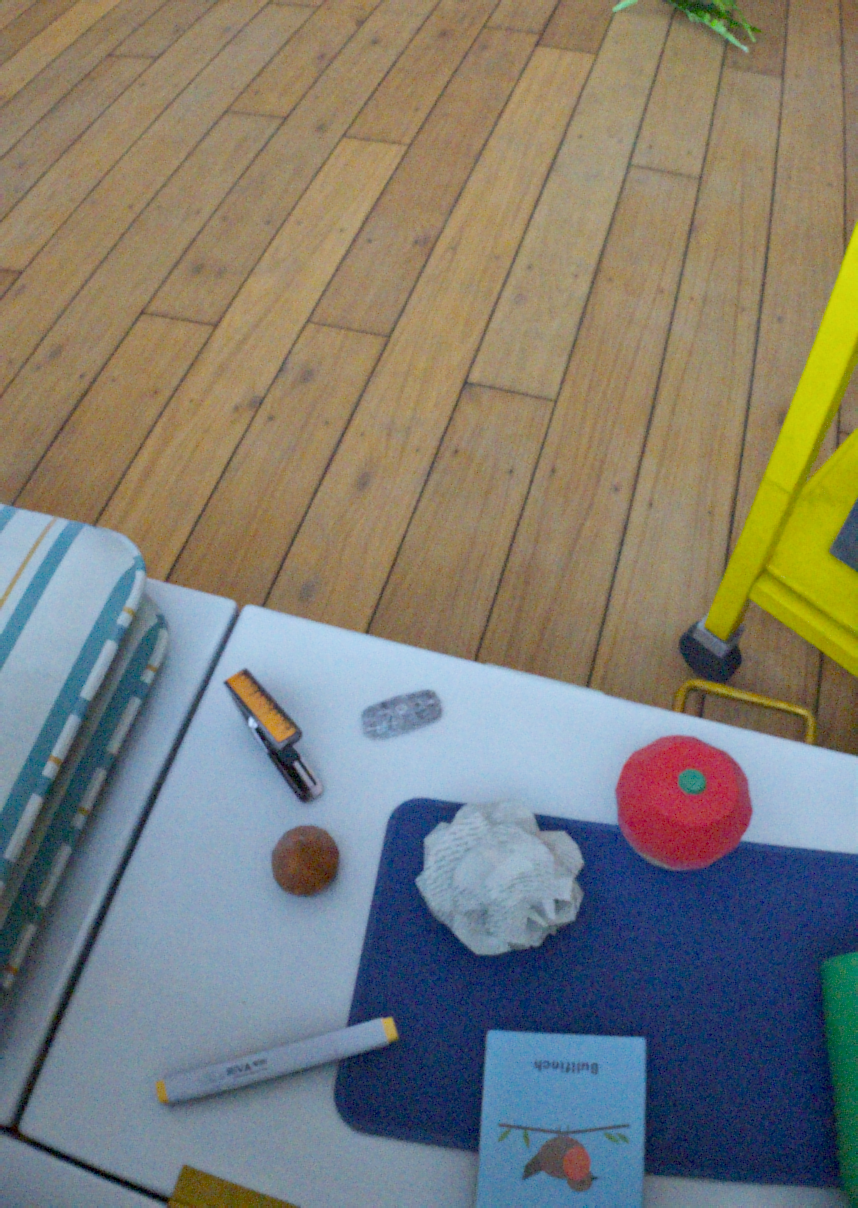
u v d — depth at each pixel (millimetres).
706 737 545
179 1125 434
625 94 1771
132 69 1873
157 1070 449
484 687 565
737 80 1815
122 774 536
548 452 1265
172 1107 439
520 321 1404
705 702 1067
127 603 514
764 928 482
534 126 1702
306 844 473
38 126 1762
